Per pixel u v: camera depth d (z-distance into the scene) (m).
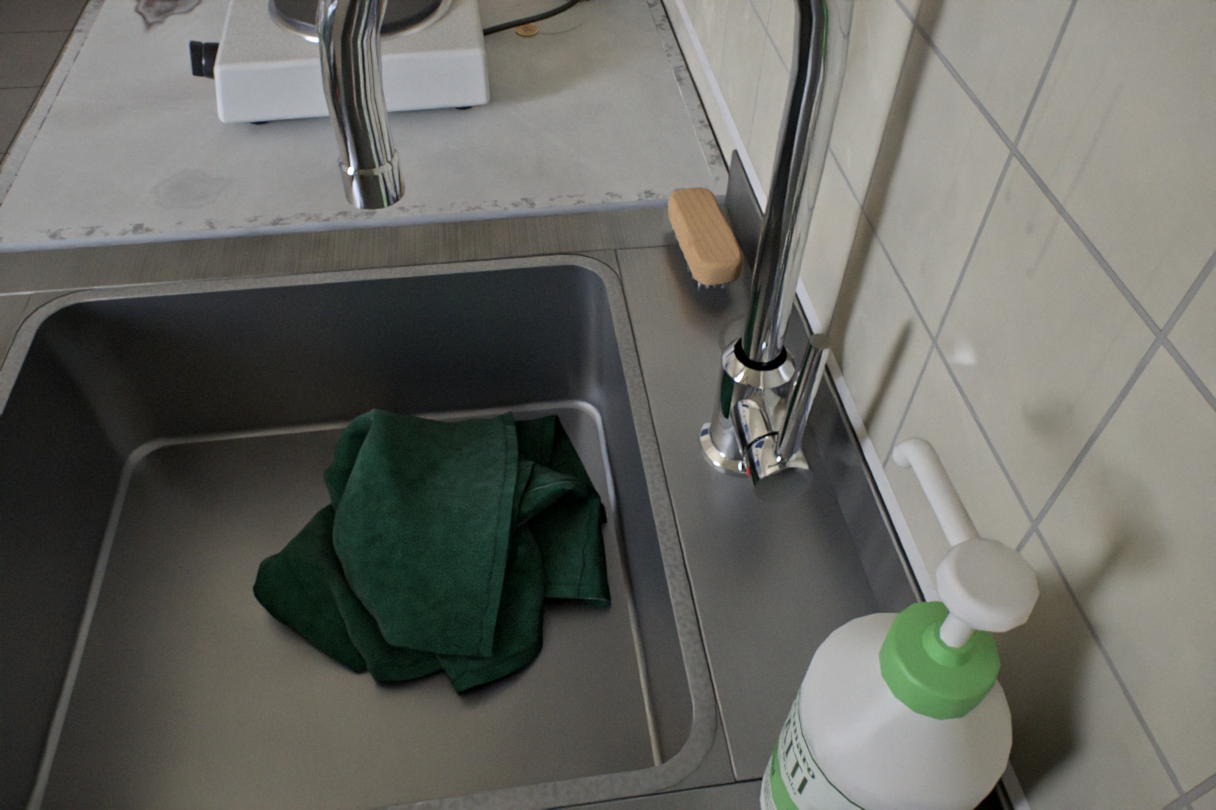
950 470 0.402
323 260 0.670
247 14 0.792
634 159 0.770
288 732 0.592
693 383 0.593
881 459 0.477
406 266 0.669
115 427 0.715
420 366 0.732
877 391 0.474
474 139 0.786
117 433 0.718
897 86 0.419
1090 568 0.309
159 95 0.824
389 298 0.674
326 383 0.732
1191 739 0.269
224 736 0.590
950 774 0.295
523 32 0.915
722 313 0.639
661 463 0.549
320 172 0.748
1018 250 0.333
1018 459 0.346
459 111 0.816
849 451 0.503
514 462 0.686
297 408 0.749
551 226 0.703
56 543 0.617
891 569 0.460
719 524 0.519
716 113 0.789
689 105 0.827
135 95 0.822
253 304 0.660
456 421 0.773
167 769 0.575
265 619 0.646
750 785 0.422
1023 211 0.328
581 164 0.764
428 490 0.655
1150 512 0.277
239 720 0.597
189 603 0.653
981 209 0.356
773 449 0.469
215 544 0.687
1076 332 0.304
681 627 0.475
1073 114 0.295
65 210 0.706
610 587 0.668
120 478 0.722
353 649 0.619
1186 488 0.261
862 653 0.314
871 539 0.483
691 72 0.870
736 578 0.495
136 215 0.705
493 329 0.713
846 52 0.360
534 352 0.739
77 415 0.663
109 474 0.705
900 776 0.297
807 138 0.384
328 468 0.679
